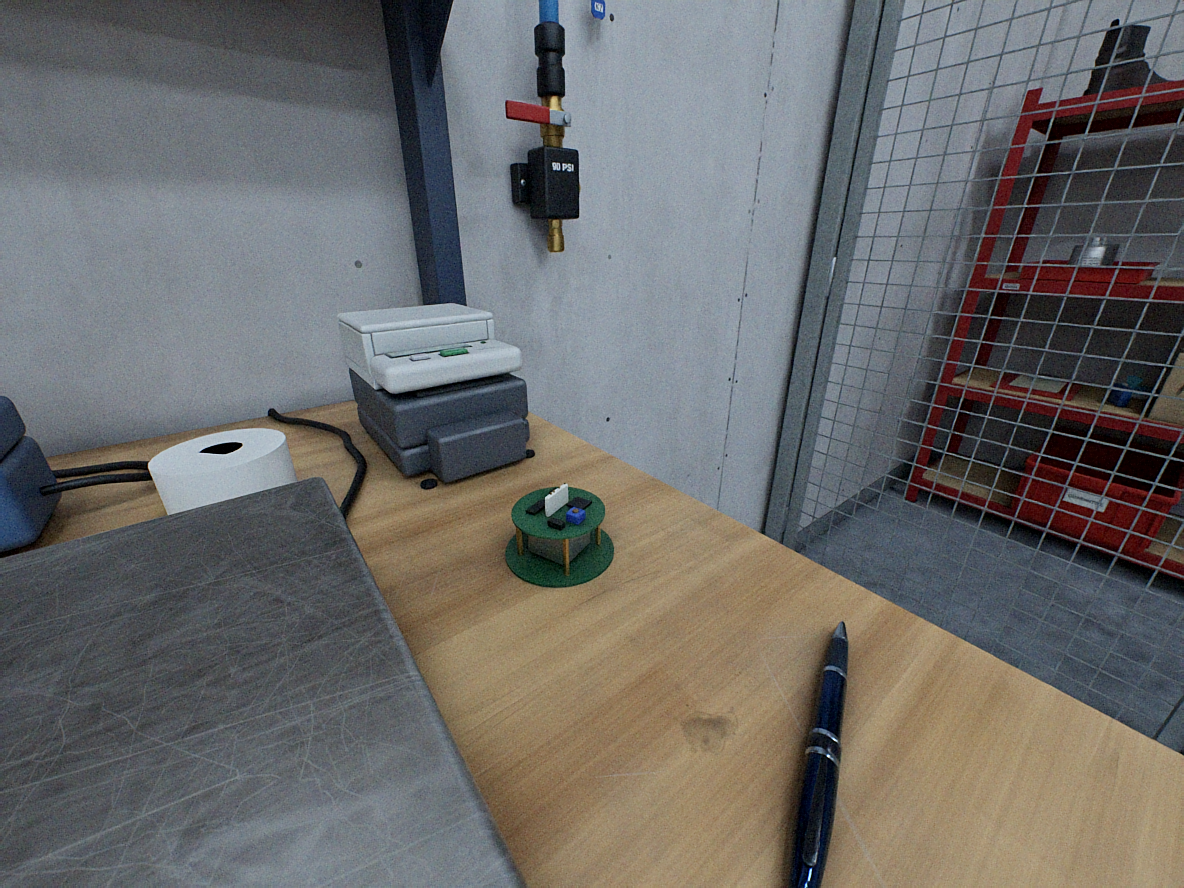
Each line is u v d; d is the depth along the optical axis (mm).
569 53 659
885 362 1695
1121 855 155
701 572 287
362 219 569
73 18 396
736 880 149
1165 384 1424
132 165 442
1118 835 160
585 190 741
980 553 1721
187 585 156
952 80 1356
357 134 540
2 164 397
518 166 643
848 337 1455
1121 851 156
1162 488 1771
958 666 223
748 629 245
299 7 478
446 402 393
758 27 854
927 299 1755
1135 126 1591
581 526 279
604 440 939
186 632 137
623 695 210
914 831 161
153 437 493
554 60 591
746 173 952
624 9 689
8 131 394
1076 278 1507
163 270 476
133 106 431
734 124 891
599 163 741
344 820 92
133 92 428
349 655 129
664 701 207
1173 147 1581
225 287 510
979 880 149
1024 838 159
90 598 150
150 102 436
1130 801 169
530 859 155
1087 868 151
